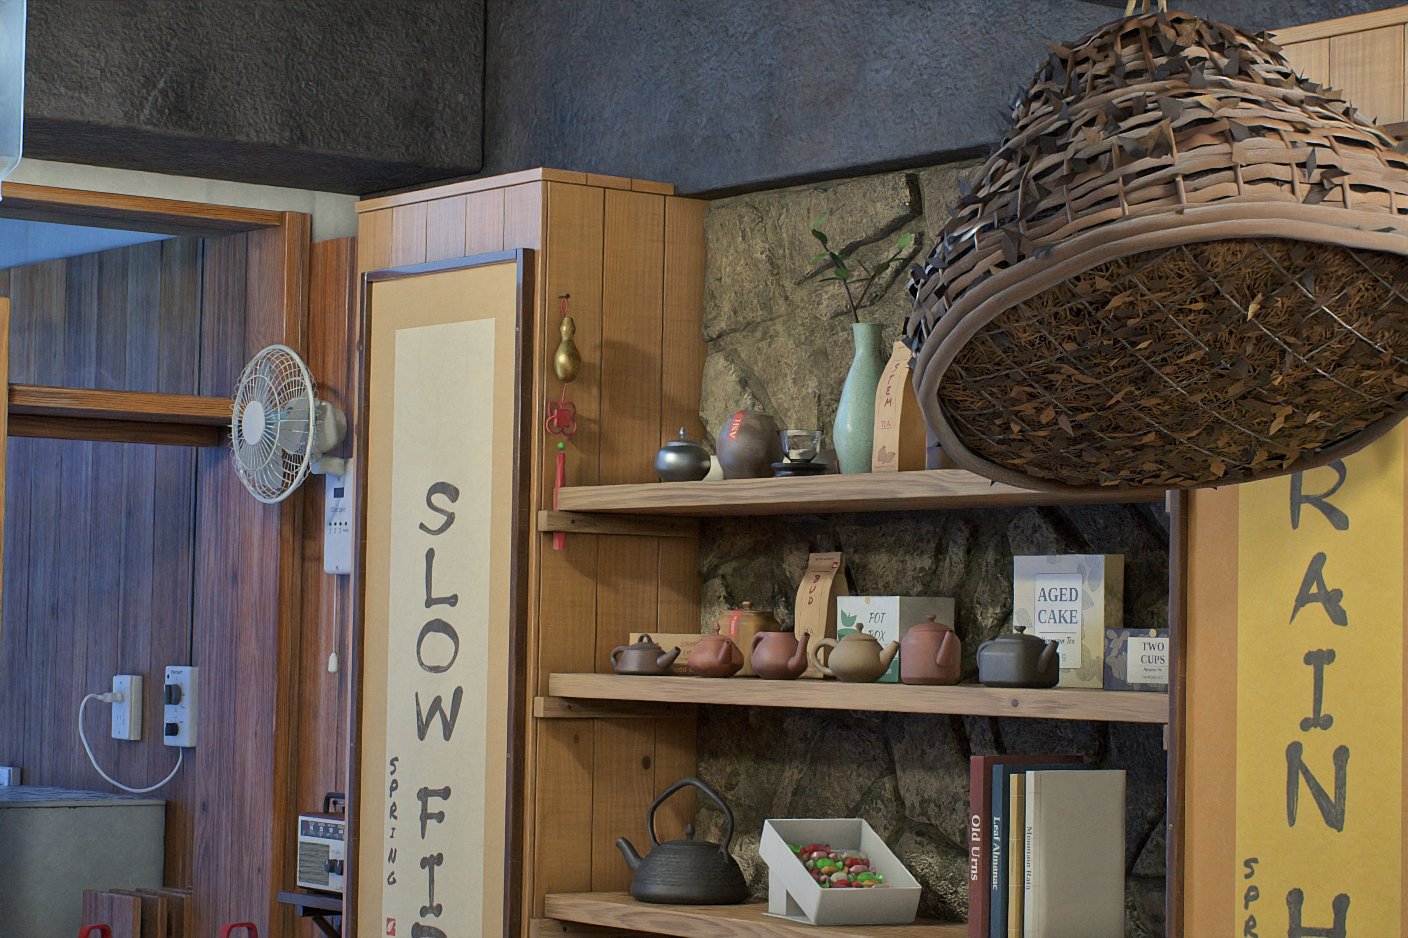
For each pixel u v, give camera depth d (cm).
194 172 534.5
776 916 435.7
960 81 435.6
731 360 484.5
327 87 510.8
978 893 397.2
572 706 469.5
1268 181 300.0
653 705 478.3
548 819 469.4
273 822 544.6
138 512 629.3
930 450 424.2
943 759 439.0
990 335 311.0
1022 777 394.7
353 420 539.0
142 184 535.1
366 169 527.5
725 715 480.6
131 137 497.7
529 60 519.6
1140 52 321.5
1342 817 343.3
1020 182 311.0
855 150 452.7
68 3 484.1
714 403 485.0
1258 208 296.6
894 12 447.3
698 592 487.3
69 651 650.6
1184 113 304.3
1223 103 304.7
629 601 479.5
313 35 509.6
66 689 650.9
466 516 482.4
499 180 480.4
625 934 474.0
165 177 537.7
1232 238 299.3
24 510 670.3
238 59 501.3
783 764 469.3
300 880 527.0
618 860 476.8
